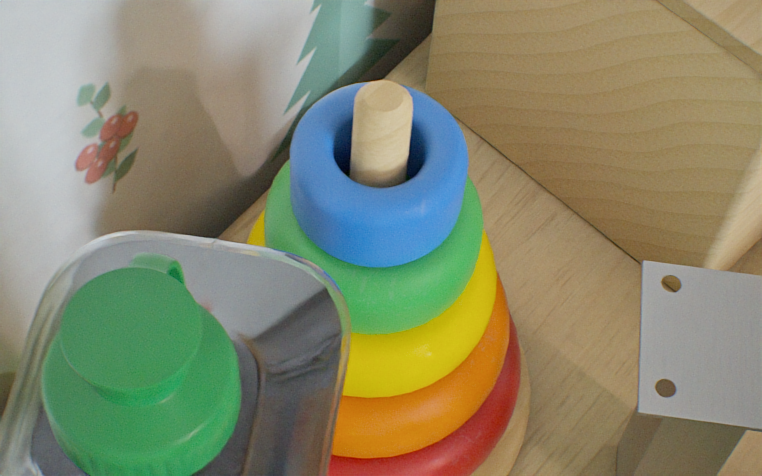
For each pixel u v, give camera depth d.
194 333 0.214
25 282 0.476
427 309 0.398
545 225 0.549
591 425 0.506
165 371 0.211
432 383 0.434
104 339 0.213
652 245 0.527
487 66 0.534
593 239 0.547
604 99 0.493
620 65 0.474
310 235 0.387
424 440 0.438
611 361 0.519
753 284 0.418
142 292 0.217
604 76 0.485
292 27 0.527
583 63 0.489
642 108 0.480
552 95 0.514
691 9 0.432
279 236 0.397
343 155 0.396
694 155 0.475
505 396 0.468
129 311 0.216
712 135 0.462
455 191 0.374
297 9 0.522
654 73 0.464
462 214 0.401
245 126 0.544
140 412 0.220
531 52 0.507
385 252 0.379
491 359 0.444
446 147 0.378
